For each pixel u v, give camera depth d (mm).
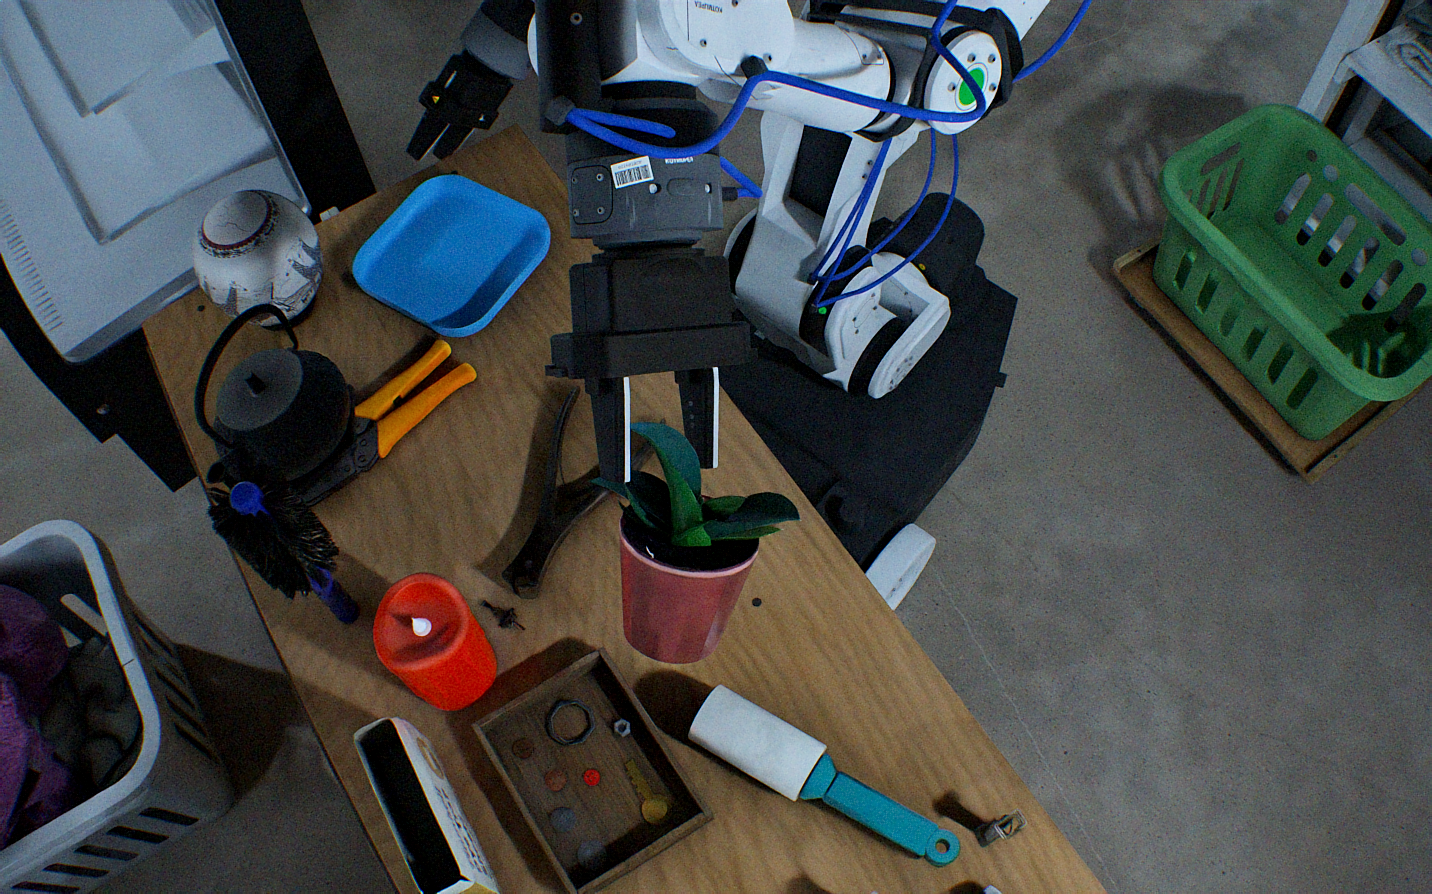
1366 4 1685
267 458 986
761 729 881
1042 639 1837
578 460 1058
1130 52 2504
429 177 1235
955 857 844
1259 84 2456
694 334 634
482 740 904
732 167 662
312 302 1144
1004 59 778
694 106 606
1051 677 1805
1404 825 1649
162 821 1572
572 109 571
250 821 1715
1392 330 2116
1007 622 1853
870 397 1870
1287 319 1702
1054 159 2339
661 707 944
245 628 1878
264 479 785
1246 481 1963
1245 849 1651
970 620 1857
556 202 1210
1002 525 1938
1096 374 2079
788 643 968
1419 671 1774
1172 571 1885
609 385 627
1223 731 1746
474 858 824
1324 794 1684
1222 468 1977
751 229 1415
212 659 1851
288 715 1802
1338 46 1786
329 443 1010
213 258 1015
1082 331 2126
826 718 935
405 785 861
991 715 1778
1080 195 2290
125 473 2032
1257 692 1774
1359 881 1611
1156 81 2457
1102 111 2409
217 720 1798
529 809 890
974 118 634
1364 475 1961
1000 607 1866
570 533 1023
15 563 1544
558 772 911
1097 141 2365
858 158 1239
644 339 616
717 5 593
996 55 765
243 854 1689
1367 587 1854
